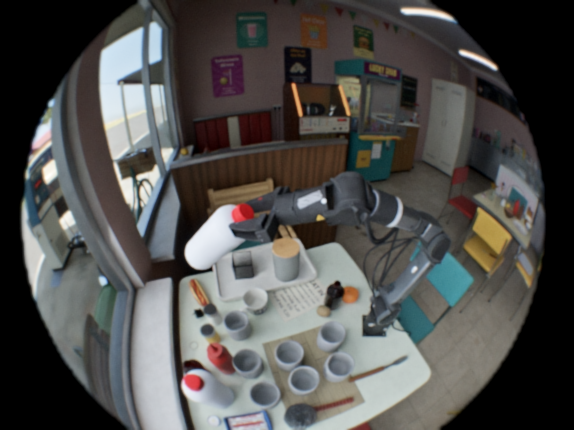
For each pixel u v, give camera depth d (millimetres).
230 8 1758
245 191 1148
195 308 728
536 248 1397
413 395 840
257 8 1858
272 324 684
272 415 420
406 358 518
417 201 2753
